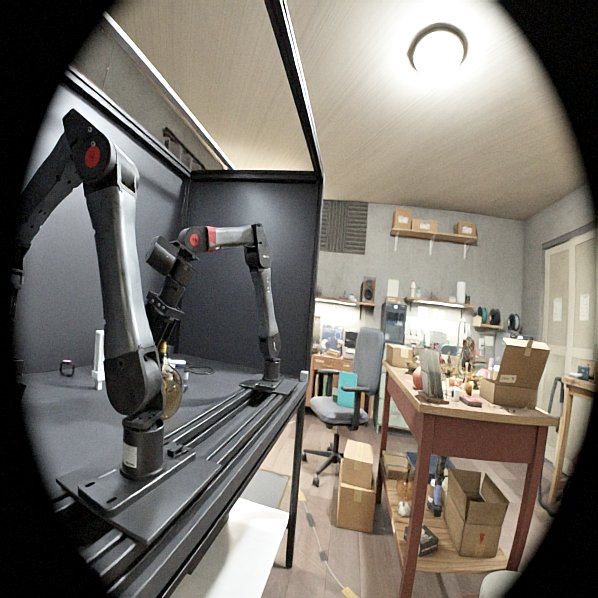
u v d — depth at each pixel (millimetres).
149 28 1543
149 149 1255
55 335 858
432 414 1002
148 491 347
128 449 353
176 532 349
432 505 1375
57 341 867
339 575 1326
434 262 3746
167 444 462
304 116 960
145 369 367
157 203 1353
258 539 1181
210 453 496
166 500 343
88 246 979
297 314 1432
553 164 2201
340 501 1686
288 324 1439
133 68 1841
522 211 3276
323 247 3984
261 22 1520
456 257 3697
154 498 341
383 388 3261
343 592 1226
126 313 360
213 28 1570
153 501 335
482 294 3617
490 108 1843
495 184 2831
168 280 707
